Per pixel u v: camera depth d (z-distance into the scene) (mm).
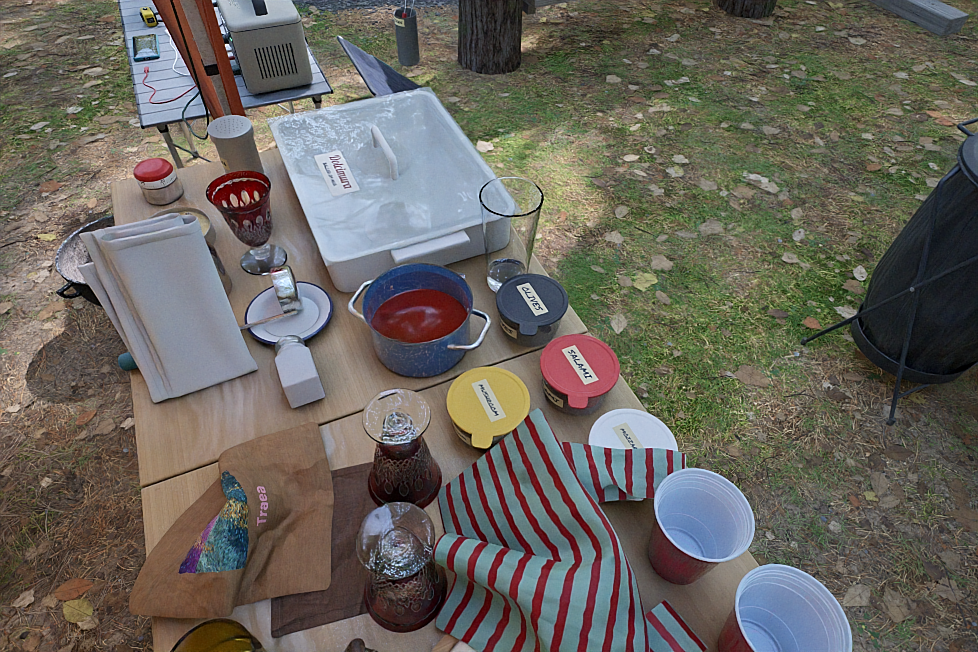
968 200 1489
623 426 749
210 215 1079
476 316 937
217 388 844
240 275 985
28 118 2809
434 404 832
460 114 2914
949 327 1629
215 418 813
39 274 2177
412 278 902
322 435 799
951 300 1594
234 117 1102
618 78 3156
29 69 3082
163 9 1416
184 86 1827
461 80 3119
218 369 829
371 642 642
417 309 895
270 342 879
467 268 1005
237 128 1079
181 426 804
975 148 1498
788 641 627
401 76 2907
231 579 638
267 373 861
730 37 3466
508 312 868
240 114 1589
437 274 893
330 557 692
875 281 1786
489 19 2974
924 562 1576
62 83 3002
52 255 2242
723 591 682
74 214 2391
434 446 791
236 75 1871
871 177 2635
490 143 2758
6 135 2713
